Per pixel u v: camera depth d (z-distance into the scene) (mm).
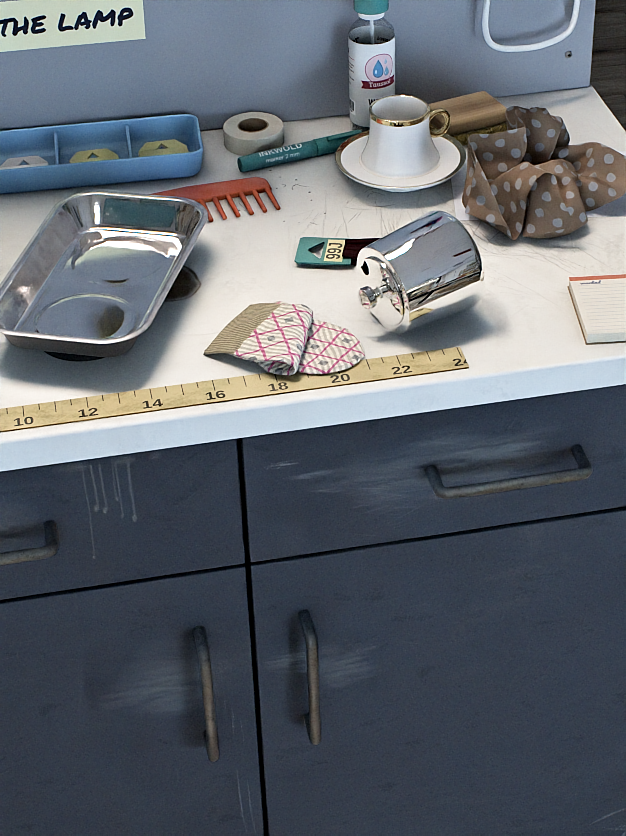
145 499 1455
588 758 1748
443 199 1657
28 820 1647
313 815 1719
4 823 1643
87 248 1573
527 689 1674
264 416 1405
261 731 1639
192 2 1702
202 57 1736
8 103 1725
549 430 1495
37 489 1428
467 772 1725
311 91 1780
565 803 1781
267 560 1525
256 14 1721
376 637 1596
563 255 1569
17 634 1513
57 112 1741
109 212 1599
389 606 1577
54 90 1727
